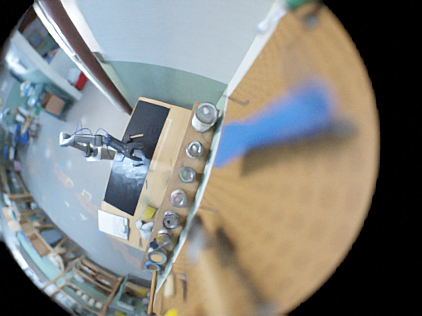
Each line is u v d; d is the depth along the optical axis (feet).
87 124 5.634
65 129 5.579
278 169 0.349
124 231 2.561
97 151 3.052
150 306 0.425
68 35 0.913
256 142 0.323
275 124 0.238
